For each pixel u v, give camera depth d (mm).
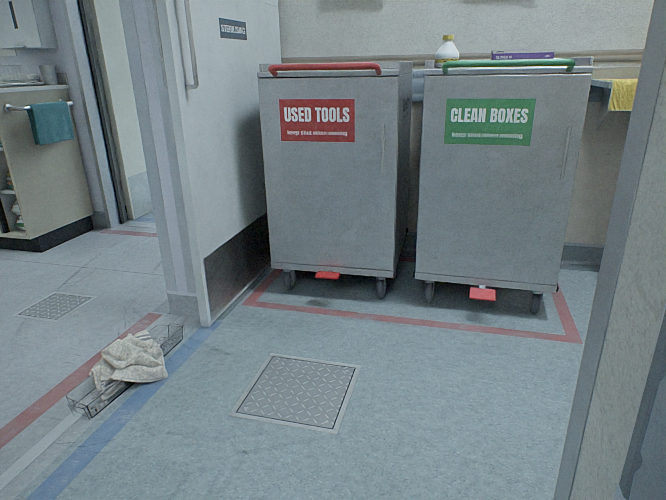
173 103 1590
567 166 1676
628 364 393
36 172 2662
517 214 1782
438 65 1746
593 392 479
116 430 1381
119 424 1404
